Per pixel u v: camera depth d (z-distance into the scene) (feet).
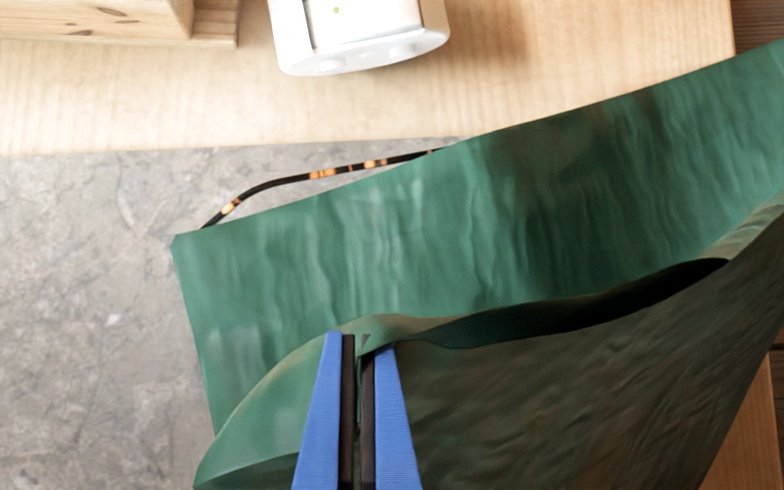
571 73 1.994
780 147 1.941
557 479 1.068
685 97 1.984
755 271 1.215
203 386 1.830
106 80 1.928
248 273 1.790
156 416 1.815
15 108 1.906
